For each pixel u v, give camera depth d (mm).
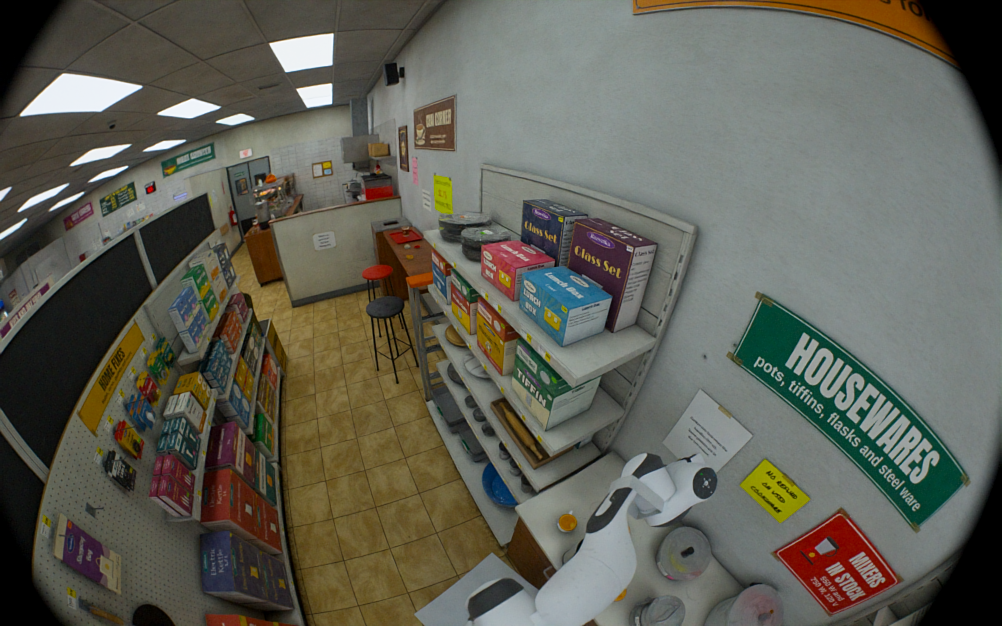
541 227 1020
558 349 778
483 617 313
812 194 348
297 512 1473
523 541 1017
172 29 512
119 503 340
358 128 4589
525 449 1189
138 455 532
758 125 403
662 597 505
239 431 1298
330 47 1915
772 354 511
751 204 491
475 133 1536
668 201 699
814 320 404
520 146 1218
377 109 4123
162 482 556
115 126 1096
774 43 262
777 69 294
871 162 195
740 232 538
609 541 381
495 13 1013
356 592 1111
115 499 329
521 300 922
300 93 3537
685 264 689
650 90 610
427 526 1541
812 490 380
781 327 482
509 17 950
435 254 1561
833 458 341
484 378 1552
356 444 2015
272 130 5233
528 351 918
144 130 1803
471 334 1366
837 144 253
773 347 507
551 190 1096
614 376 1032
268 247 3887
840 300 338
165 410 823
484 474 1631
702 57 436
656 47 525
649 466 518
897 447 174
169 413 817
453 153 1868
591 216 953
